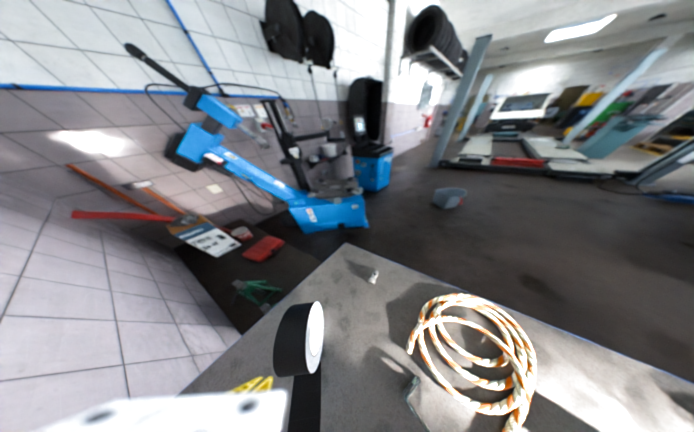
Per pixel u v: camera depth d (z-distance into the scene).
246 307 0.933
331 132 2.340
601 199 2.011
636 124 2.772
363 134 2.190
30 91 0.739
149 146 1.082
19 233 0.517
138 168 1.087
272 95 1.525
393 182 2.955
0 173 0.766
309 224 1.648
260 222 2.050
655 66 6.311
